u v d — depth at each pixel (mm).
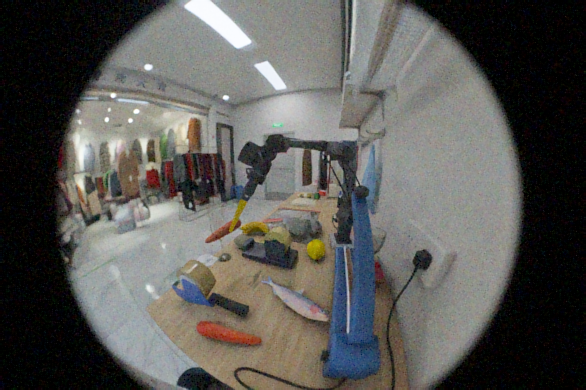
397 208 412
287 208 1140
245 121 3880
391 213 459
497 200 56
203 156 2782
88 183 1544
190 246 1728
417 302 199
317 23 951
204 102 2841
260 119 3722
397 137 399
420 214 271
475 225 97
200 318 250
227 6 547
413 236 254
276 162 4005
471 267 88
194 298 266
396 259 365
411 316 197
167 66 1262
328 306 313
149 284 909
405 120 322
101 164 2274
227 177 4233
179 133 3746
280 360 179
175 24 515
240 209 393
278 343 218
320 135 3363
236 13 696
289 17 867
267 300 338
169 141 4028
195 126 3462
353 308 192
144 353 292
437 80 128
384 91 438
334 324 230
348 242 591
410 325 185
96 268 676
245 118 3851
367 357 122
